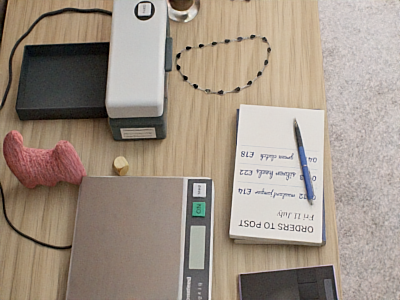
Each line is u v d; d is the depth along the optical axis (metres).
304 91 1.277
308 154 1.191
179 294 1.096
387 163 2.062
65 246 1.167
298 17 1.351
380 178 2.042
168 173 1.221
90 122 1.276
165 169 1.224
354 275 1.919
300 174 1.175
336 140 2.106
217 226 1.171
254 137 1.212
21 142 1.123
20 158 1.145
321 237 1.124
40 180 1.179
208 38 1.343
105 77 1.314
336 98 2.170
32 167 1.157
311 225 1.134
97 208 1.164
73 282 1.109
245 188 1.170
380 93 2.168
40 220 1.196
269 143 1.205
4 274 1.157
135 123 1.208
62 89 1.308
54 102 1.297
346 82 2.194
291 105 1.266
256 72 1.302
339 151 2.089
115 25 1.243
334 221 1.162
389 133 2.105
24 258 1.167
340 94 2.176
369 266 1.927
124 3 1.263
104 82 1.309
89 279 1.110
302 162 1.175
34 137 1.270
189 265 1.115
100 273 1.113
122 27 1.240
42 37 1.369
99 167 1.234
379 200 2.012
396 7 2.309
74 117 1.276
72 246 1.144
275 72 1.299
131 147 1.248
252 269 1.135
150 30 1.233
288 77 1.293
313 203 1.151
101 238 1.139
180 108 1.277
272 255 1.143
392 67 2.208
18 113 1.269
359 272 1.922
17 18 1.393
